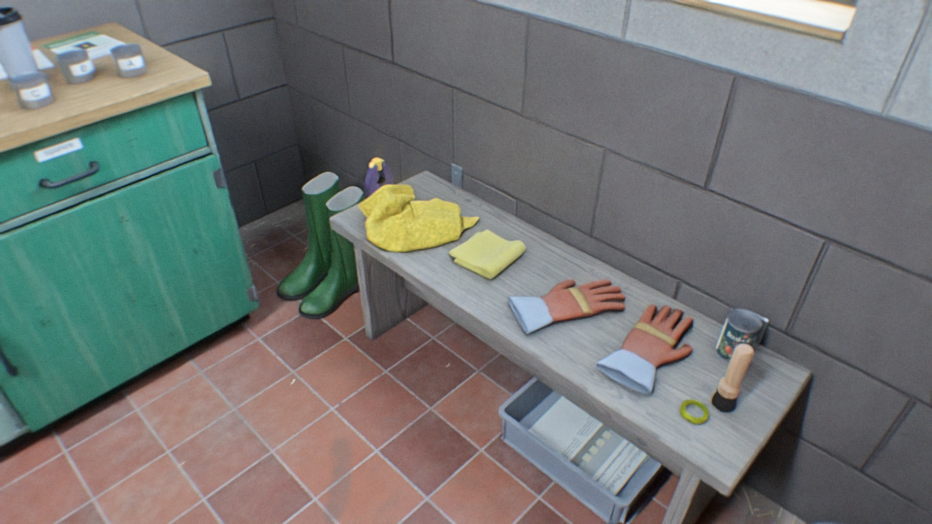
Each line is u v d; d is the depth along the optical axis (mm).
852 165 1064
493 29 1501
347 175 2332
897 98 971
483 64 1577
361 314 2085
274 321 2058
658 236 1431
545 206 1652
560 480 1578
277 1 2131
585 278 1532
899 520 1311
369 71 1936
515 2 1418
